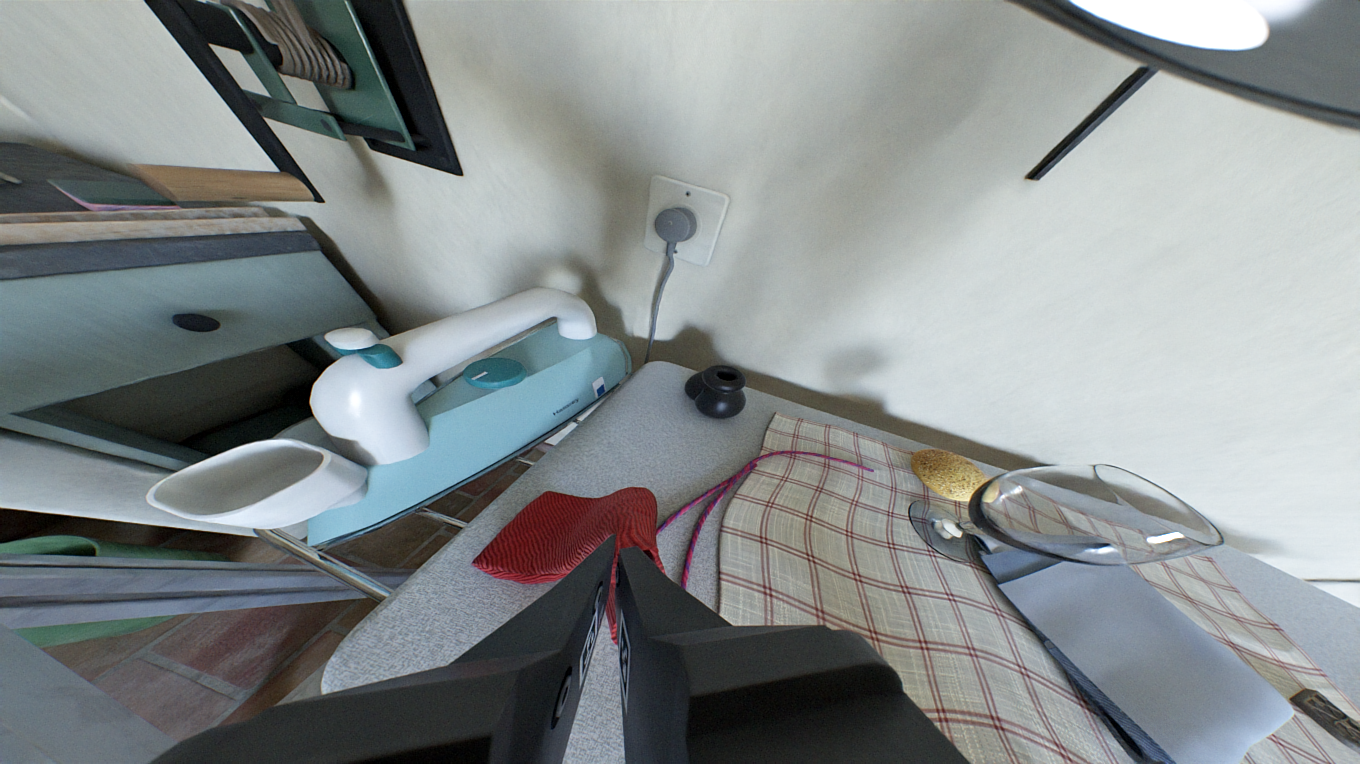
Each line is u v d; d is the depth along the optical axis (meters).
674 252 0.313
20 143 0.456
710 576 0.185
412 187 0.355
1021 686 0.175
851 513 0.247
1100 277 0.236
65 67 0.362
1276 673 0.218
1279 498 0.349
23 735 0.113
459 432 0.186
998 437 0.400
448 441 0.182
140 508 0.467
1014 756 0.148
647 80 0.221
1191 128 0.171
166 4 0.175
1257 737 0.169
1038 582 0.226
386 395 0.136
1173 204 0.195
